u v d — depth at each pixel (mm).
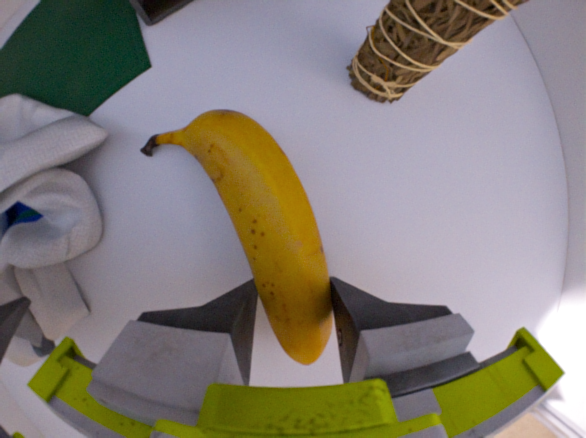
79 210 101
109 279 125
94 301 124
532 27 117
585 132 110
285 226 95
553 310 183
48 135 67
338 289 103
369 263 140
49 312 94
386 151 135
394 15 66
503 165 146
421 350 53
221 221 129
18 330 56
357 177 134
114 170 120
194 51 118
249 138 94
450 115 137
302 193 103
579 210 148
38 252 74
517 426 287
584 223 139
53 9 82
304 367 142
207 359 53
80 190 102
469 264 149
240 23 119
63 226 102
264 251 97
